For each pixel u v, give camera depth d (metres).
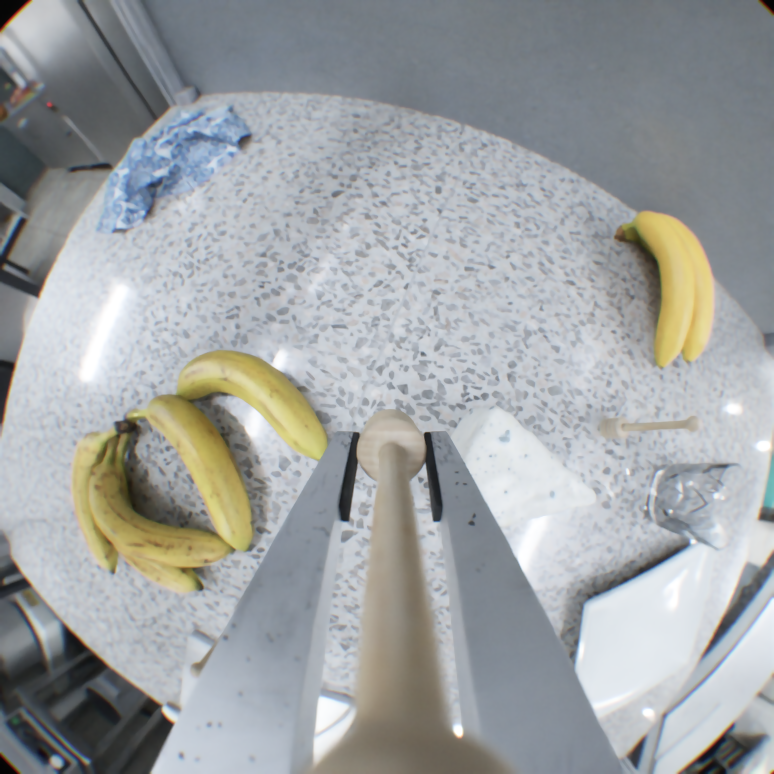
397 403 0.244
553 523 0.237
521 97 0.219
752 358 0.275
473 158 0.281
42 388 0.227
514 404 0.248
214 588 0.217
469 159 0.280
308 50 0.215
